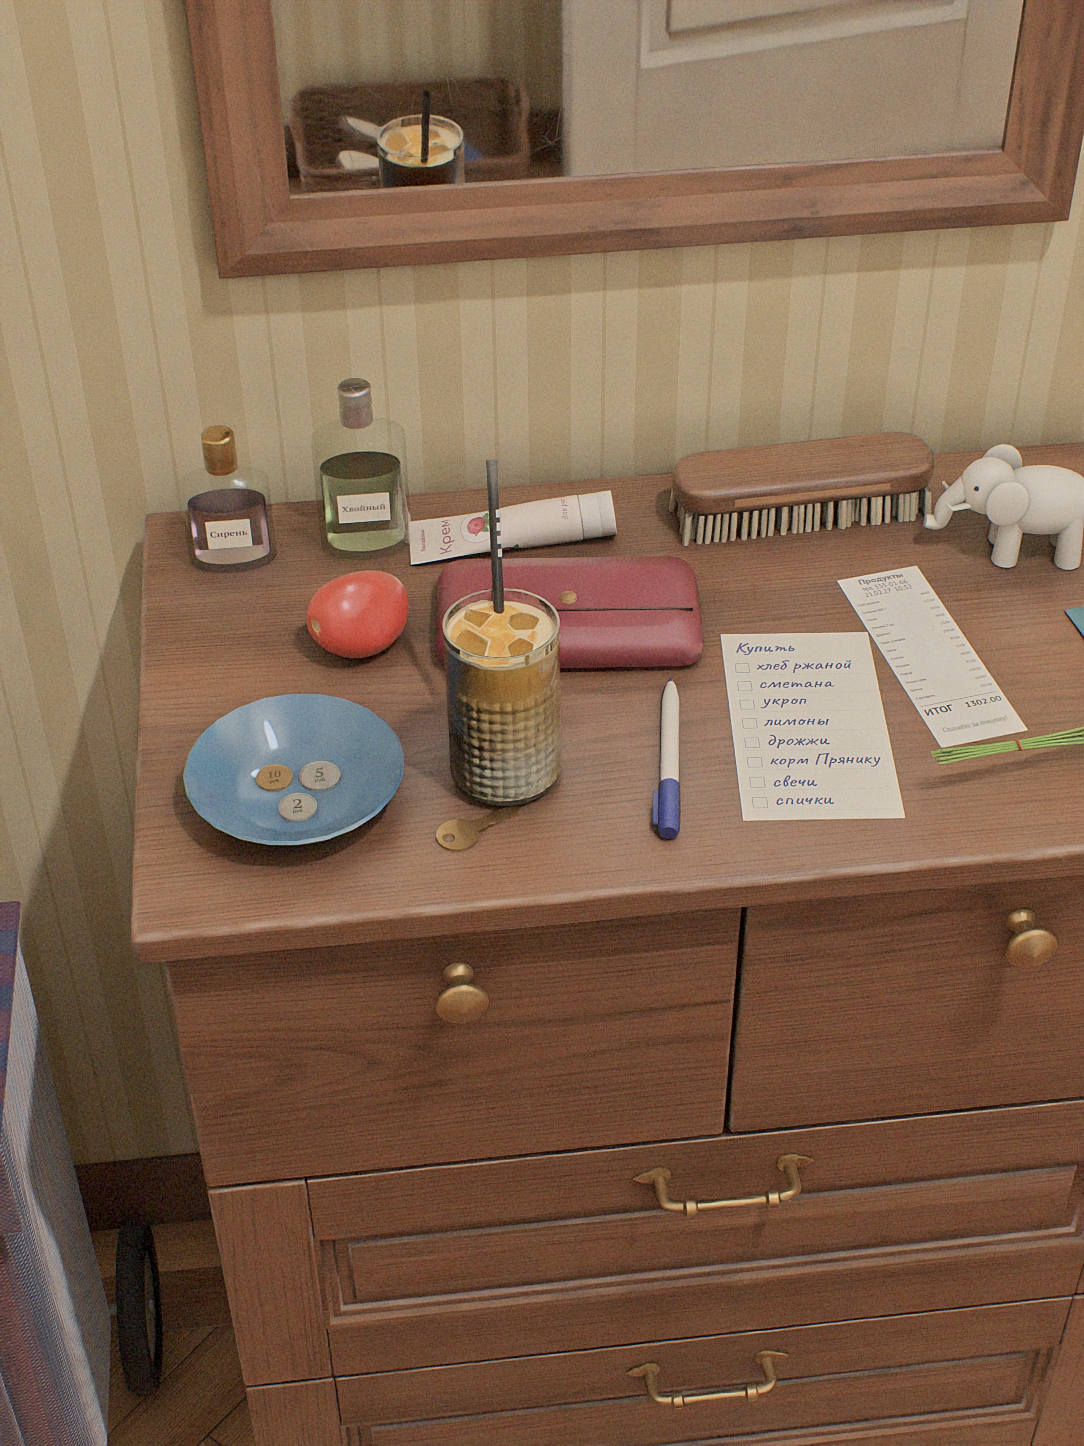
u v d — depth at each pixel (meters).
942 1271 1.521
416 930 1.196
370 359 1.427
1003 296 1.453
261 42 1.257
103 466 1.459
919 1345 1.586
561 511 1.420
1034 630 1.365
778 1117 1.374
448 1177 1.376
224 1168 1.341
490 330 1.423
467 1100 1.324
